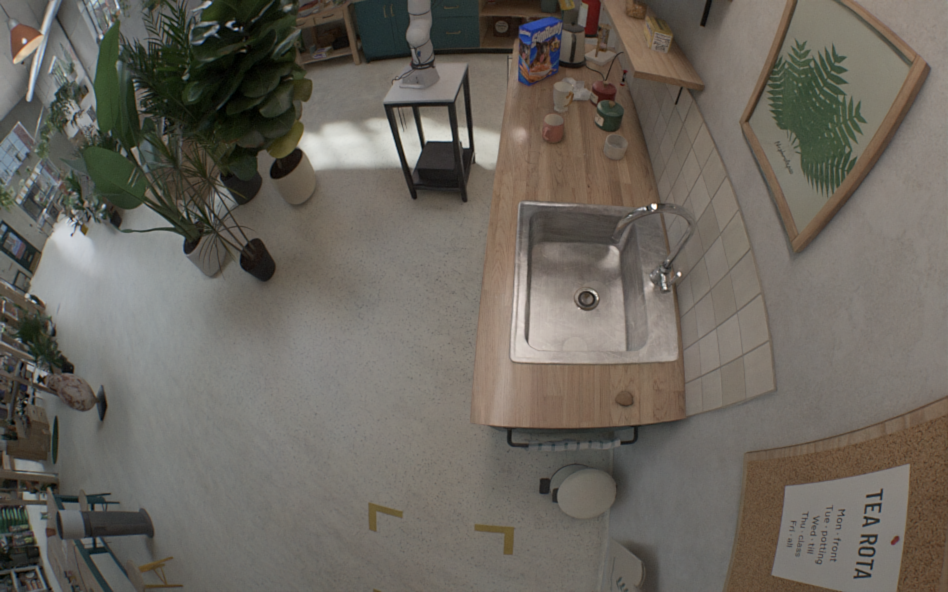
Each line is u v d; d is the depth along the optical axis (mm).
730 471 531
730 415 614
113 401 890
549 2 2900
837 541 126
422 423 1583
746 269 649
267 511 1056
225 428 1310
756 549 287
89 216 2101
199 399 1359
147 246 1981
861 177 295
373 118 2821
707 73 811
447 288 2005
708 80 812
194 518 721
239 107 1250
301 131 1818
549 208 1184
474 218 2267
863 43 218
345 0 2695
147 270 1828
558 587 1036
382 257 2095
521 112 1457
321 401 1576
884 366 214
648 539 777
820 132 388
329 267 2038
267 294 1895
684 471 741
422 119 2795
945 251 127
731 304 699
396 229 2207
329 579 868
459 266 2083
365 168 2492
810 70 377
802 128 438
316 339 1775
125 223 2128
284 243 2115
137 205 976
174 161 914
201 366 1506
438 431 1566
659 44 896
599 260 1283
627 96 1569
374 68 3327
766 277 581
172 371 1394
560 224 1235
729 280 721
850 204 335
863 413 226
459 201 2336
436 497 1356
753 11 512
